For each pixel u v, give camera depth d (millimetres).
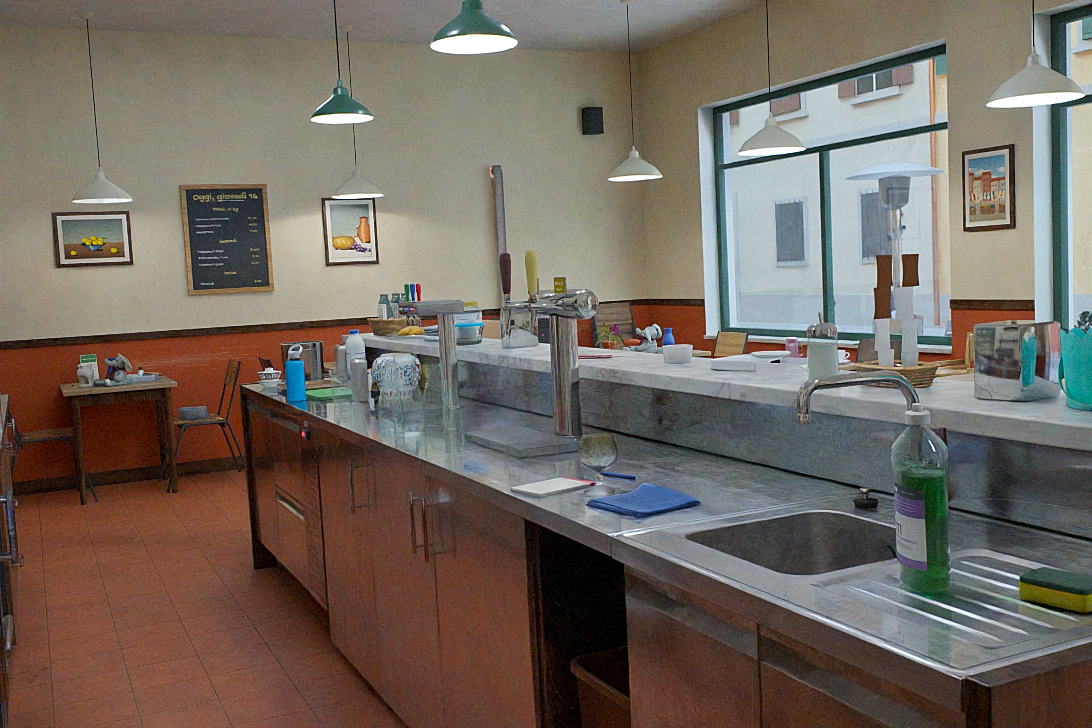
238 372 7586
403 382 4181
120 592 4986
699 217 8803
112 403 7147
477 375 4029
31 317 7522
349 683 3716
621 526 1974
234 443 8163
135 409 7848
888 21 6754
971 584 1551
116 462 7812
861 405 2053
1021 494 1836
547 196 9161
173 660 4036
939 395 2028
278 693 3658
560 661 2346
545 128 9118
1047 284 5981
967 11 6198
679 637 1773
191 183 7926
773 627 1505
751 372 2614
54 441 7629
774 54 7777
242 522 6329
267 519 4954
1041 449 1791
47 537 6198
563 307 2885
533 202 9109
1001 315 6160
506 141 8973
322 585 4062
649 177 7768
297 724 3393
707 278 8827
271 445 4725
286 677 3803
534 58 9039
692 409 2732
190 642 4232
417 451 2940
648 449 2784
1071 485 1745
